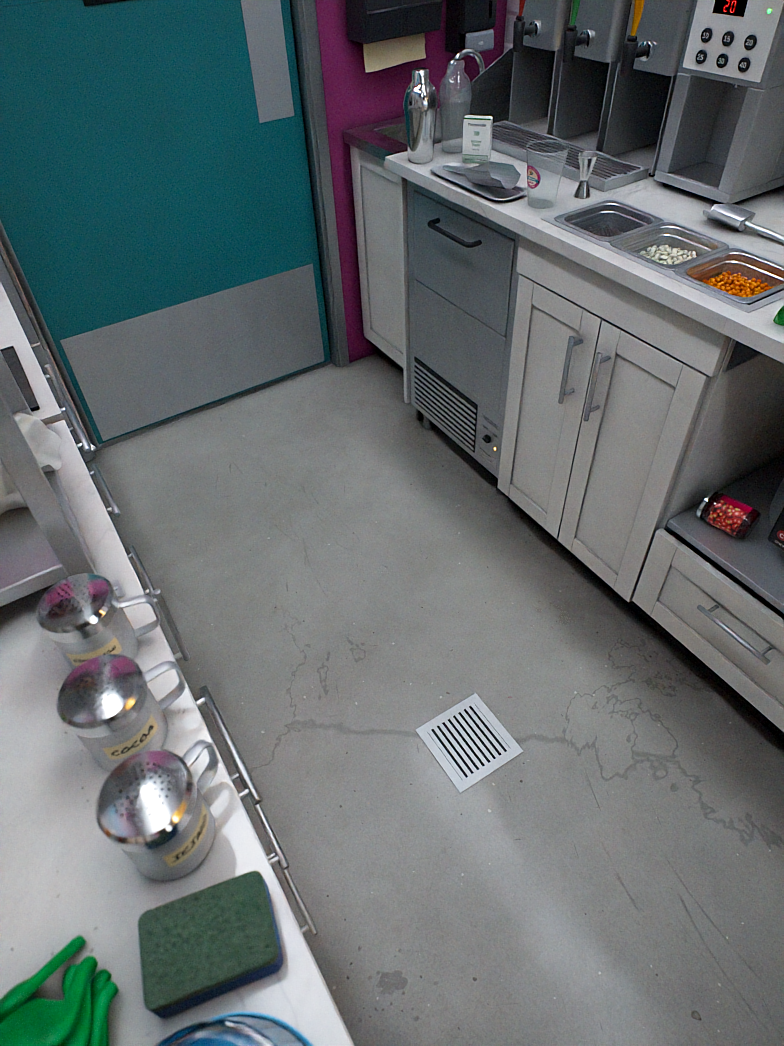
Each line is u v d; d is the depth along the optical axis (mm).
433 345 2087
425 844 1420
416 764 1545
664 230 1395
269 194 2231
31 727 649
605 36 1555
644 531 1551
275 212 2278
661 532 1511
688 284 1212
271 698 1686
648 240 1391
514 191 1572
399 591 1909
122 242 2078
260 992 488
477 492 2185
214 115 2005
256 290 2408
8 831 579
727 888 1332
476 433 2077
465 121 1677
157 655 701
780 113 1346
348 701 1669
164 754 525
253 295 2413
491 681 1689
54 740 638
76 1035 439
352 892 1361
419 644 1778
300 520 2134
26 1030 430
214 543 2081
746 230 1366
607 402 1495
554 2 1636
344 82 2109
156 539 2106
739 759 1515
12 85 1718
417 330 2135
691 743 1548
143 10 1769
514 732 1589
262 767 1559
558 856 1390
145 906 532
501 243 1617
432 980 1249
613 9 1513
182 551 2063
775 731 1543
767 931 1277
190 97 1944
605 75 1777
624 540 1636
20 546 748
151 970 473
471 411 2044
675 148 1489
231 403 2615
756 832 1404
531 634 1783
